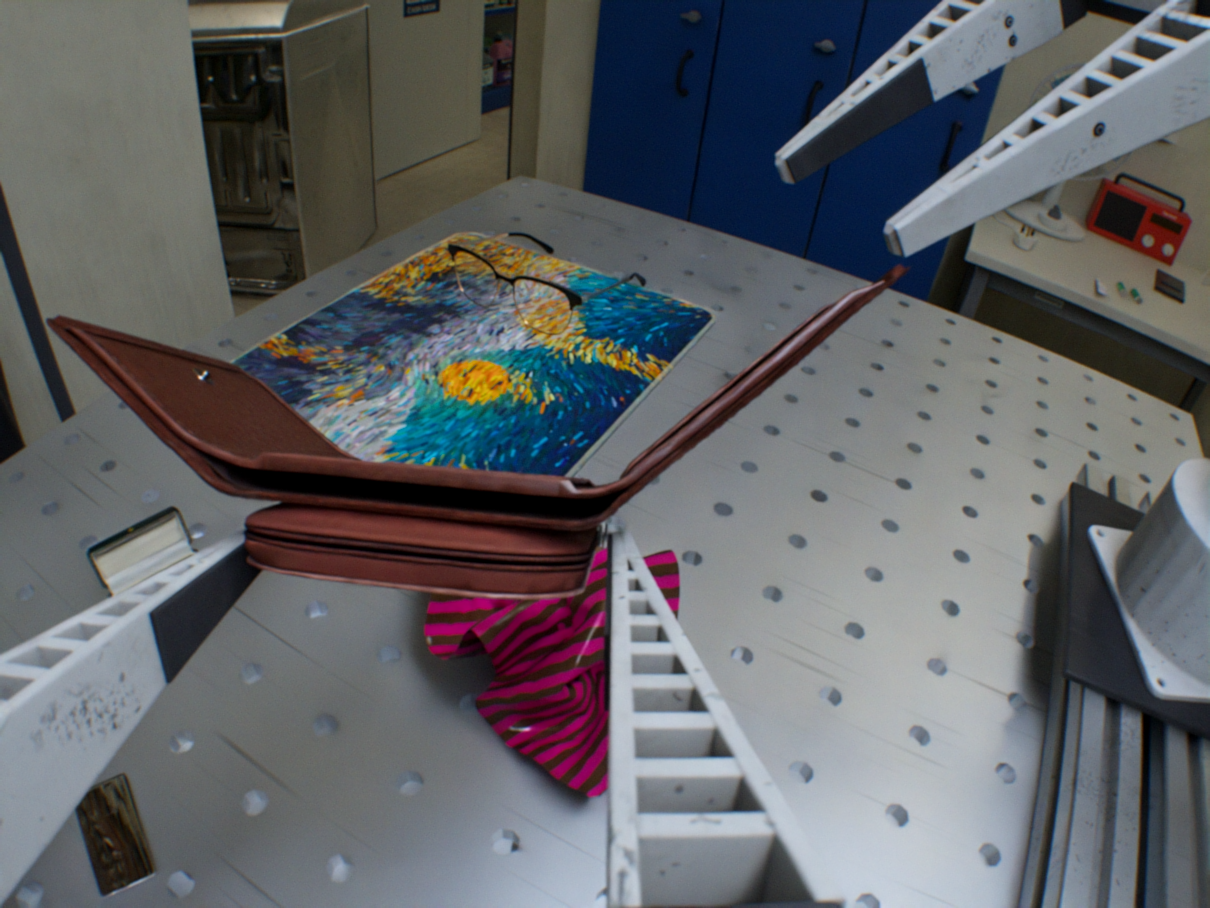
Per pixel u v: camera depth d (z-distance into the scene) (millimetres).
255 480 162
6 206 674
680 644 112
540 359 580
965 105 1297
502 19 4477
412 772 324
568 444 505
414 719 343
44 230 732
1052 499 520
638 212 840
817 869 64
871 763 347
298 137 1960
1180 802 289
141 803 288
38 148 681
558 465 488
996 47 181
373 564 138
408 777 328
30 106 650
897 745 356
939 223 152
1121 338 1285
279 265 2258
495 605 388
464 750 334
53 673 92
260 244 2193
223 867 274
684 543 450
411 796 314
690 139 1630
